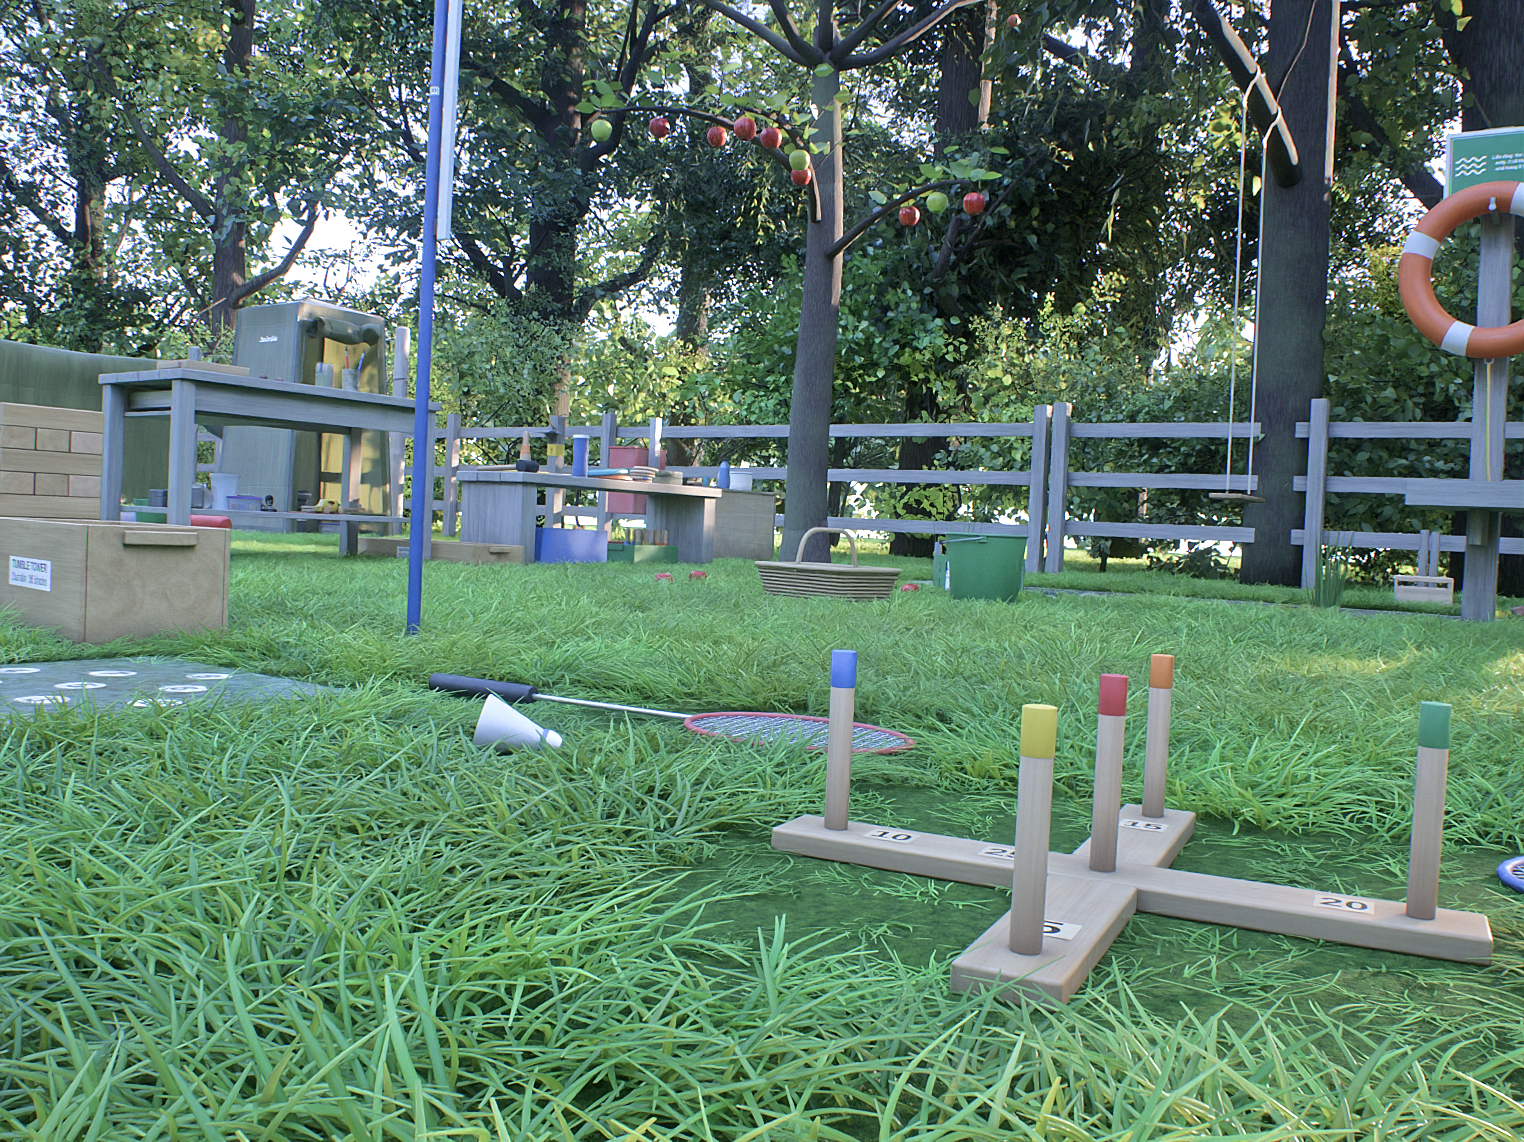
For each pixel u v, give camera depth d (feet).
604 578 14.657
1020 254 36.957
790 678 5.826
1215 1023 1.686
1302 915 2.543
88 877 2.323
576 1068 1.706
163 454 42.254
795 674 5.952
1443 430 22.945
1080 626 10.004
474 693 5.393
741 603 10.972
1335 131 41.432
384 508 33.109
